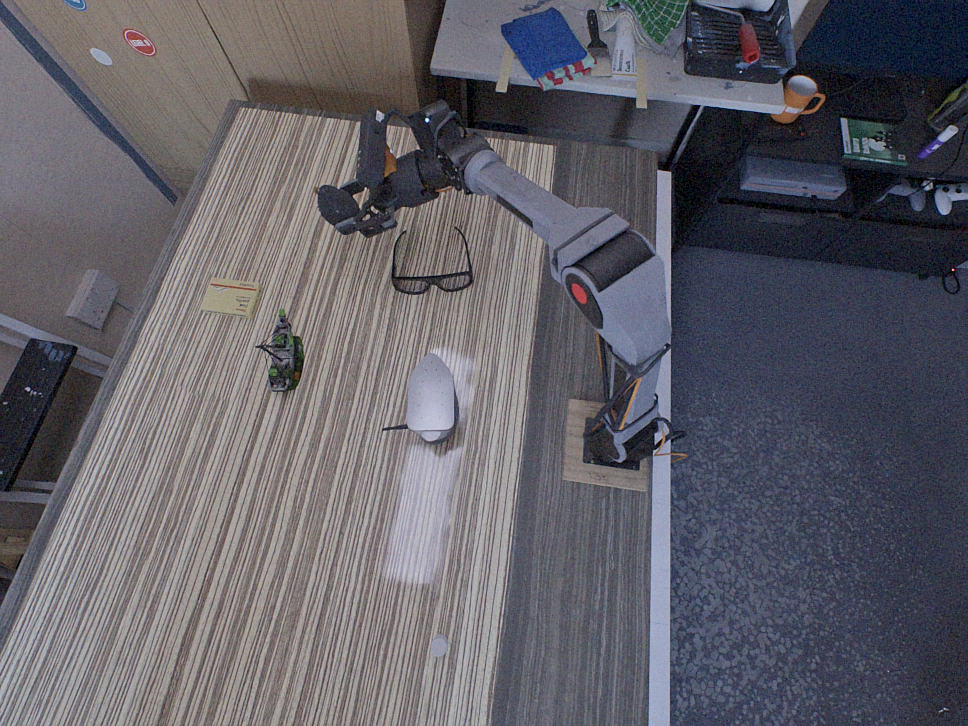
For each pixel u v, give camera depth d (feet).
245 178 3.275
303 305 2.940
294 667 2.262
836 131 4.458
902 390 5.289
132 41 3.593
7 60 3.488
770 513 4.793
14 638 2.282
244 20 3.318
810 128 4.465
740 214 5.039
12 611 2.325
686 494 4.843
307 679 2.246
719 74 3.628
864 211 4.857
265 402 2.717
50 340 3.741
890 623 4.462
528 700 2.237
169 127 4.399
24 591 2.357
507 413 2.722
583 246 1.576
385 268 3.045
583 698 2.244
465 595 2.386
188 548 2.437
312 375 2.780
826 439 5.075
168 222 5.293
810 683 4.278
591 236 1.595
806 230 5.135
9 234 3.658
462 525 2.503
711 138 5.165
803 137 4.365
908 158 4.358
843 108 4.502
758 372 5.331
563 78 3.609
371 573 2.413
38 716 2.175
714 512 4.784
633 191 3.306
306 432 2.661
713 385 5.266
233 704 2.205
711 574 4.580
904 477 4.948
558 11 3.775
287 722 2.185
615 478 2.580
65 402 4.318
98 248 4.451
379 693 2.232
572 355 2.861
